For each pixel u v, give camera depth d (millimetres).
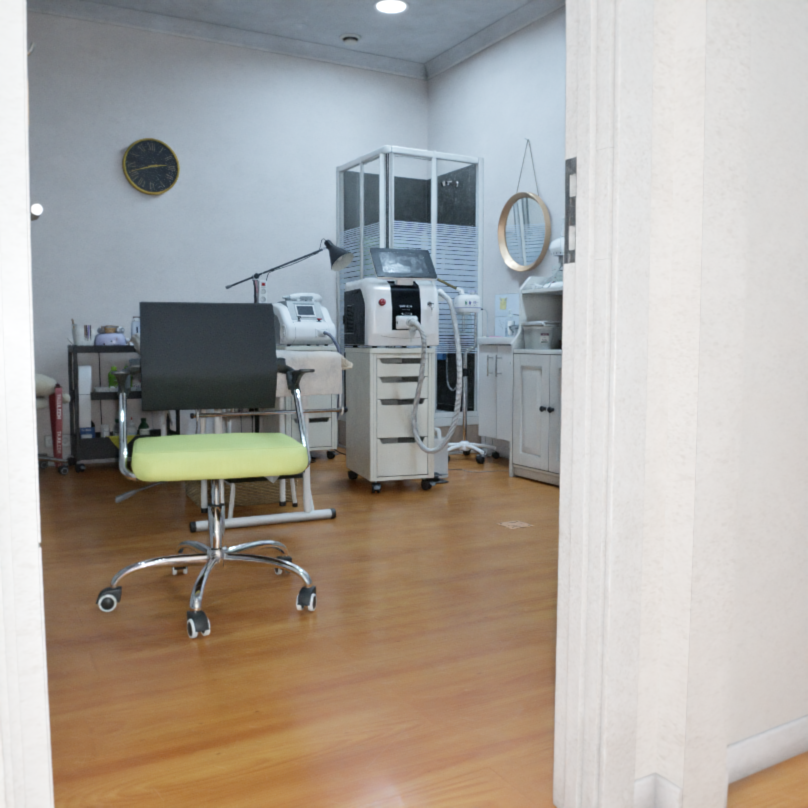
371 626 2208
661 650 1305
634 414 1225
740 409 1271
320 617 2278
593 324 1224
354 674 1888
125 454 2246
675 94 1235
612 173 1186
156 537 3193
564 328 1283
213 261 5396
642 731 1300
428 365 4157
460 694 1781
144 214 5154
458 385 4009
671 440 1271
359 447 4282
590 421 1235
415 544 3100
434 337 4158
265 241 5563
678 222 1242
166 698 1753
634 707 1271
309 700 1749
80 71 4903
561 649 1318
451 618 2273
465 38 5473
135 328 5014
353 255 5486
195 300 5355
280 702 1738
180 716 1668
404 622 2240
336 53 5681
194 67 5240
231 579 2637
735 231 1237
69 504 3823
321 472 4781
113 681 1837
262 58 5459
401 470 4151
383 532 3293
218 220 5392
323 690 1800
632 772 1281
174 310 2517
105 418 5126
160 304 2507
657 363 1257
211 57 5289
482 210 5510
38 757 950
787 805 1338
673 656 1282
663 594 1297
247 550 2516
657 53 1213
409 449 4157
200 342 2514
